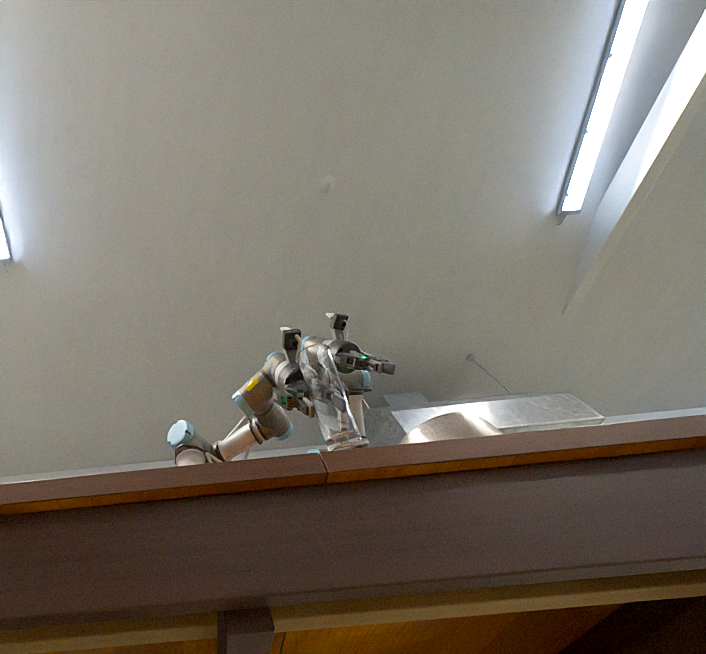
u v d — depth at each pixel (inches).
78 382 116.06
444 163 93.83
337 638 22.51
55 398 118.11
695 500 12.24
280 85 86.99
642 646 17.37
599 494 12.71
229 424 122.83
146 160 92.61
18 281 103.71
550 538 11.78
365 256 102.46
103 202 96.19
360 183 95.34
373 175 94.66
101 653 22.46
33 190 94.86
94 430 122.94
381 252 102.10
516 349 113.91
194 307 107.33
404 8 81.84
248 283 104.87
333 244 101.10
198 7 81.28
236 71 85.83
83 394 117.71
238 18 82.11
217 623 14.65
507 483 13.35
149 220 98.05
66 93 87.00
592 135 89.26
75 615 11.58
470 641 23.56
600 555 11.27
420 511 12.87
